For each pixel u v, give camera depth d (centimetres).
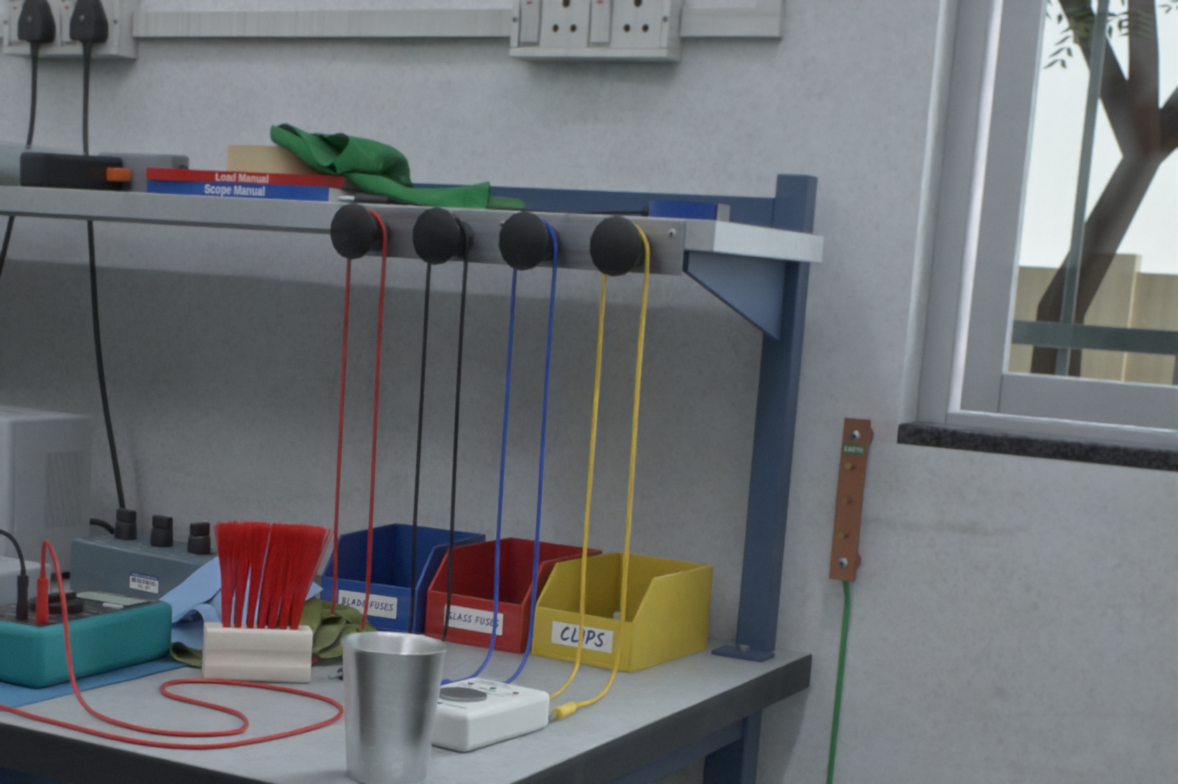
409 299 204.7
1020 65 177.4
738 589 189.9
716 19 183.1
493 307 199.8
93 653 153.3
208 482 220.4
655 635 173.5
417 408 205.7
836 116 179.8
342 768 131.9
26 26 218.6
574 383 196.2
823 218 181.5
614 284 192.8
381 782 127.6
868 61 177.8
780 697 178.6
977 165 181.7
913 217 177.4
